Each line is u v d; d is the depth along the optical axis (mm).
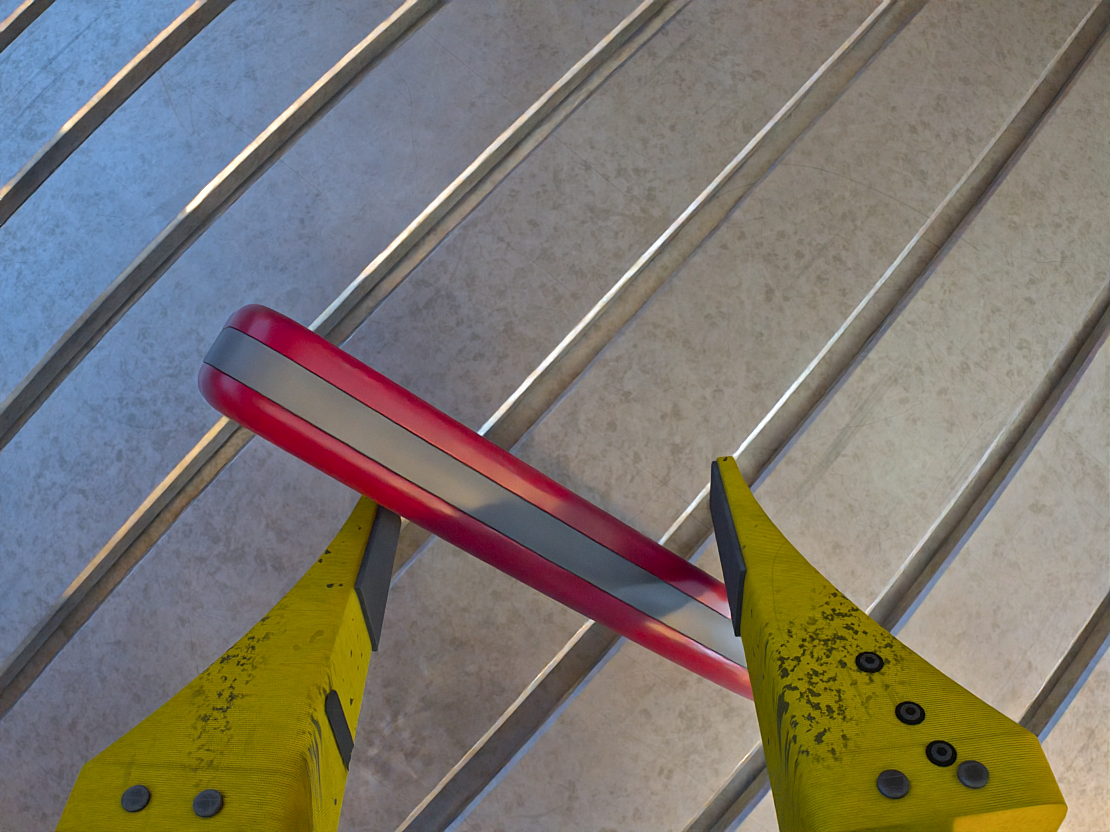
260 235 249
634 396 241
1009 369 244
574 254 249
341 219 250
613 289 247
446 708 225
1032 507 236
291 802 115
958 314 247
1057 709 227
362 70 273
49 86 259
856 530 235
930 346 245
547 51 262
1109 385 243
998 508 236
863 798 107
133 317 244
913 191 254
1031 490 237
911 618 230
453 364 242
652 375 242
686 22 264
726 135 257
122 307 257
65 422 238
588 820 219
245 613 229
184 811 112
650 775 222
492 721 224
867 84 261
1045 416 244
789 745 119
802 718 120
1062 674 239
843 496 236
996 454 251
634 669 227
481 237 249
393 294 246
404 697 225
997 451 251
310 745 124
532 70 260
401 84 259
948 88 262
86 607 240
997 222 253
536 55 261
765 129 258
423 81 259
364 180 253
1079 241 252
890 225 252
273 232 249
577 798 221
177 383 241
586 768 222
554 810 220
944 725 116
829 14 266
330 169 253
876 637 132
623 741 224
